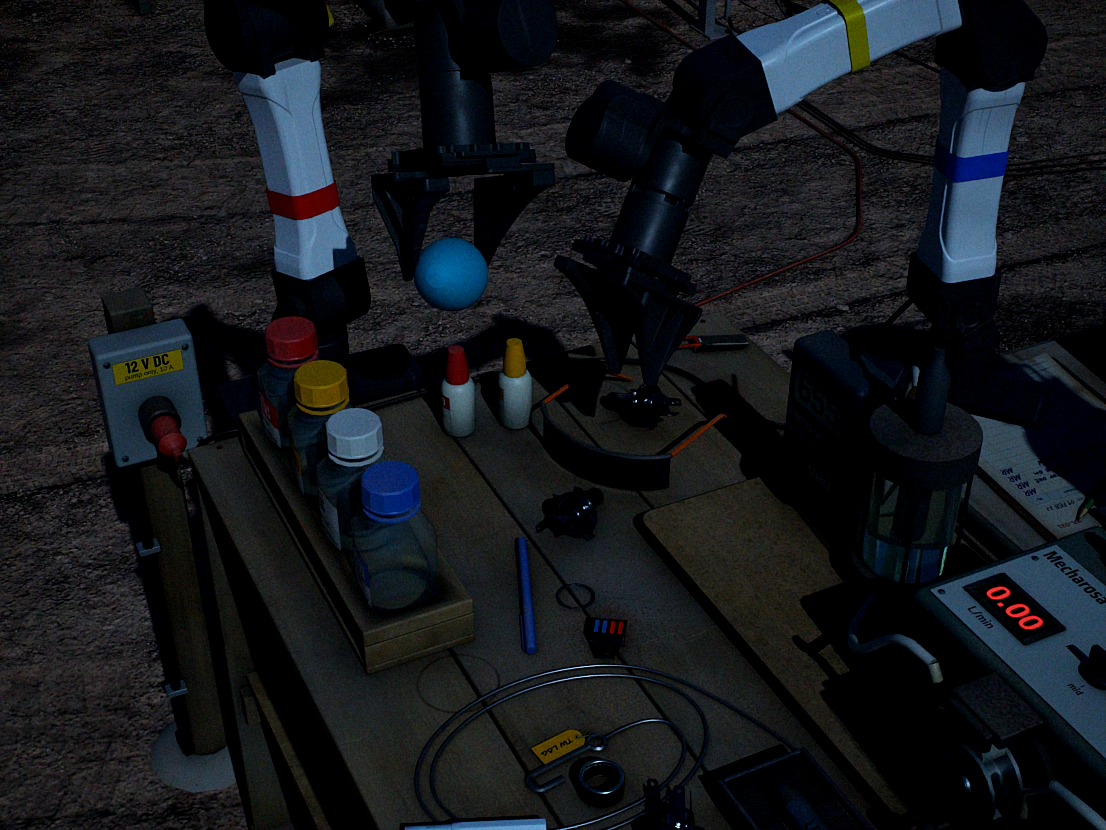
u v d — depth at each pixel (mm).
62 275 2973
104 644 2132
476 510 1405
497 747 1168
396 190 1207
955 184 1400
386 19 4026
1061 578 1099
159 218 3167
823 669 1213
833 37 1277
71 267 2999
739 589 1290
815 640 1240
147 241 3087
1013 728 981
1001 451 1733
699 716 1196
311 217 1422
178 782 1922
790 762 1131
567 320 2846
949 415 1219
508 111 3620
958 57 1374
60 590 2223
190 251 3052
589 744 1165
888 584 1254
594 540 1372
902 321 2850
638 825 1107
